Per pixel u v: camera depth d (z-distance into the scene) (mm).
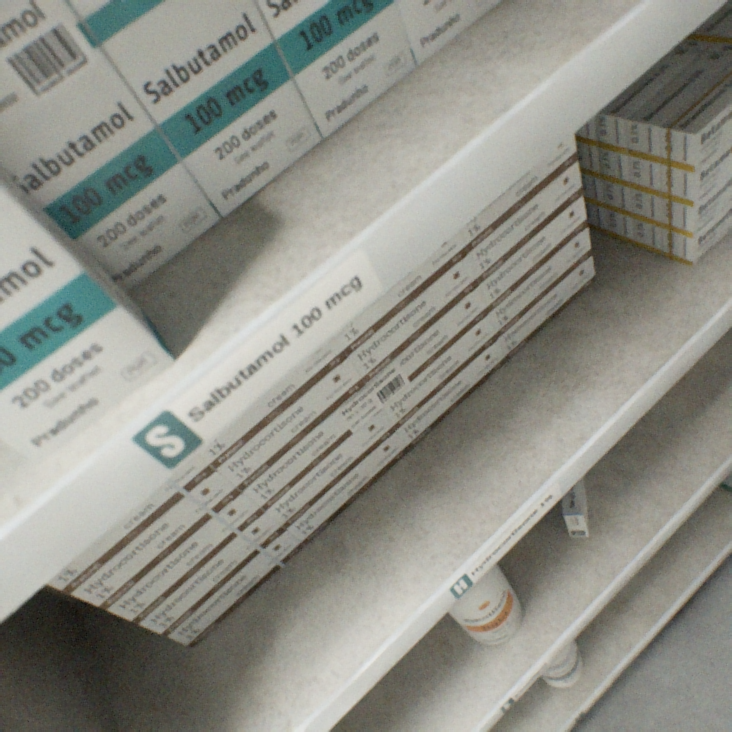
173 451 240
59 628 508
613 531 729
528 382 528
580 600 696
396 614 446
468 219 274
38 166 244
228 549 455
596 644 956
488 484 483
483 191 271
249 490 438
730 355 812
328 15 283
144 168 268
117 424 234
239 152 289
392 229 251
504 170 272
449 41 330
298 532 494
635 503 740
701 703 976
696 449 753
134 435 226
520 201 456
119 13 236
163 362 241
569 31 290
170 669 484
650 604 963
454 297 465
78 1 226
